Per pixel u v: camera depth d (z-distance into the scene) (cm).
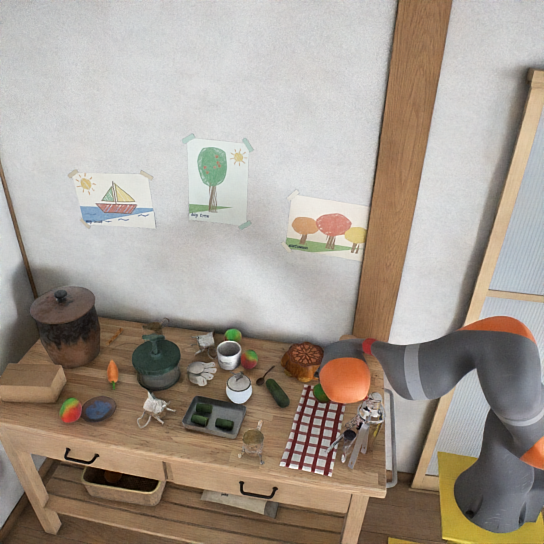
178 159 166.2
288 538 188.5
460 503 146.6
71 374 181.0
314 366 181.1
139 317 209.2
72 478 208.3
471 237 162.4
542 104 132.5
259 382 180.4
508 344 98.5
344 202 164.0
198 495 204.0
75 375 180.6
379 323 186.9
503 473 134.1
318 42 138.4
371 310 184.3
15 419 161.1
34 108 165.0
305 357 185.0
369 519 219.2
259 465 149.4
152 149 165.8
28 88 161.3
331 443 157.0
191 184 170.3
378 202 160.5
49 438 158.9
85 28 147.3
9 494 206.3
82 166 174.2
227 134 158.3
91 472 204.5
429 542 209.5
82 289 185.1
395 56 135.6
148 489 204.6
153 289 199.3
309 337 198.3
